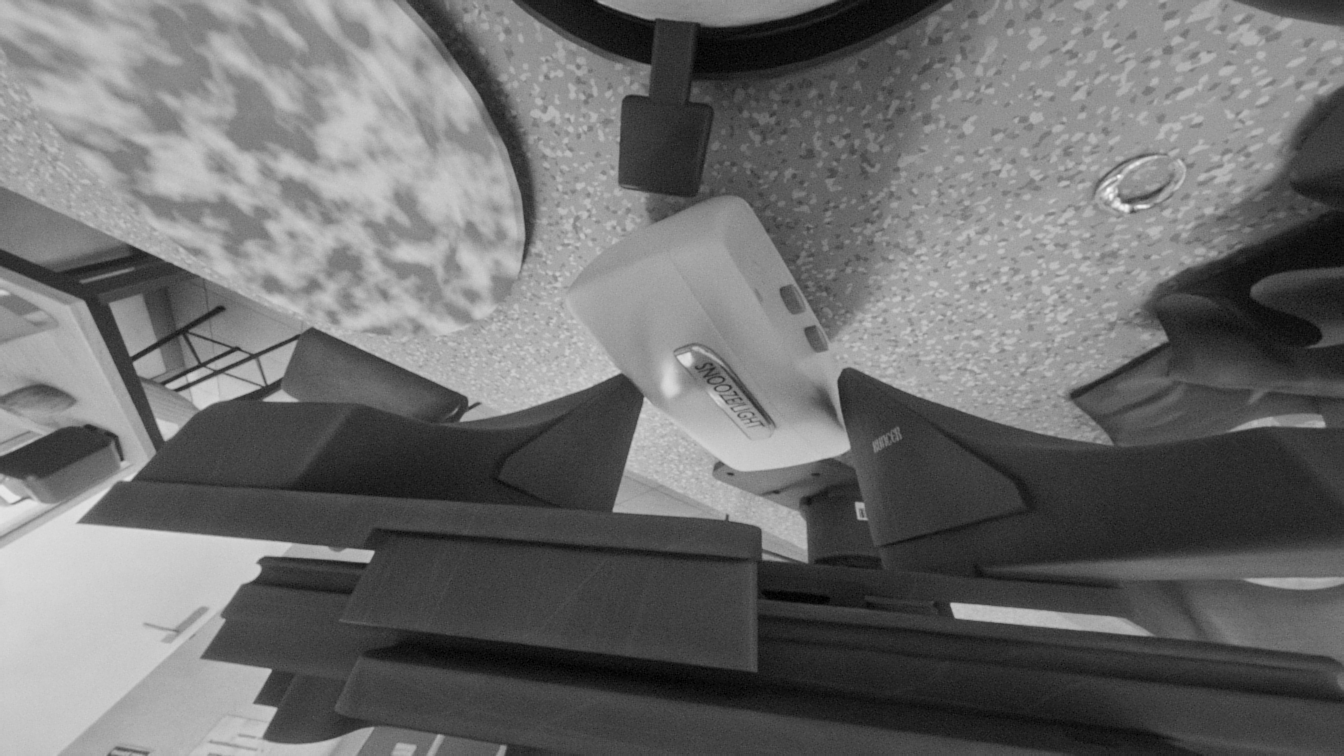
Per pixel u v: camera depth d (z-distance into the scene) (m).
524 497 0.078
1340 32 0.108
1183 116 0.125
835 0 0.098
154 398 1.351
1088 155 0.136
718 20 0.098
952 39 0.121
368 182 0.183
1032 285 0.171
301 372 1.053
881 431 0.106
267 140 0.176
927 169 0.147
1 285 0.566
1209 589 0.531
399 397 1.060
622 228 0.183
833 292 0.189
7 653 1.715
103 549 2.026
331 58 0.149
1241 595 0.513
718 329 0.109
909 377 0.218
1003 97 0.129
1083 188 0.143
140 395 0.857
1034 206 0.150
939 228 0.161
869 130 0.141
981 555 0.067
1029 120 0.132
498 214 0.171
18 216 1.052
